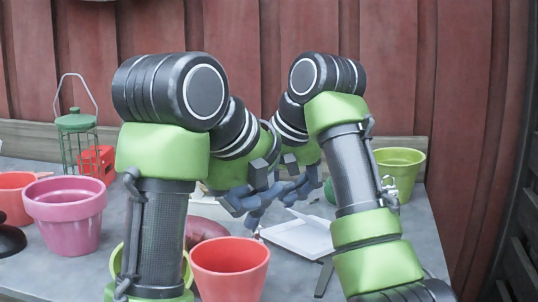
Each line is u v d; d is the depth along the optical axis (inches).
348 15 41.70
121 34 47.21
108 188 42.81
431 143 40.75
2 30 50.37
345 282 17.27
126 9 46.68
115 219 36.32
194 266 23.28
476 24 38.24
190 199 36.40
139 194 14.80
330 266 27.67
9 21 50.32
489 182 40.40
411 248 17.56
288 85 24.32
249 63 43.80
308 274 27.41
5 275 26.72
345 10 41.70
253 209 20.83
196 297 25.42
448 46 39.18
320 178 27.10
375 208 19.00
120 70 16.48
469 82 39.11
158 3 45.04
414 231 31.54
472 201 40.38
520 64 37.58
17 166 48.19
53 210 28.36
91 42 47.36
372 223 18.25
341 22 41.94
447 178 40.75
